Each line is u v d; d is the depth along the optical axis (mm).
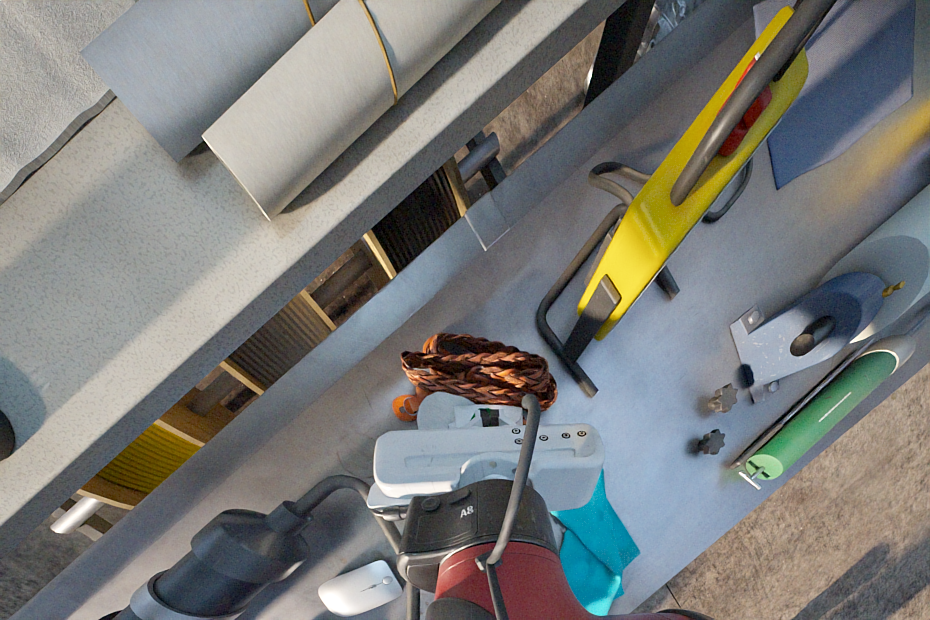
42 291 211
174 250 220
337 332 277
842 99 312
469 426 229
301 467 299
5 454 230
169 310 229
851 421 456
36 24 175
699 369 369
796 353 302
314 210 231
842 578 1933
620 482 392
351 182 231
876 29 300
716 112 162
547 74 846
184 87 181
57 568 928
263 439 289
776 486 461
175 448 551
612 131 279
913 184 361
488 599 110
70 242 207
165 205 212
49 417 231
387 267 510
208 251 224
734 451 421
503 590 113
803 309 295
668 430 385
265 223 227
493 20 222
